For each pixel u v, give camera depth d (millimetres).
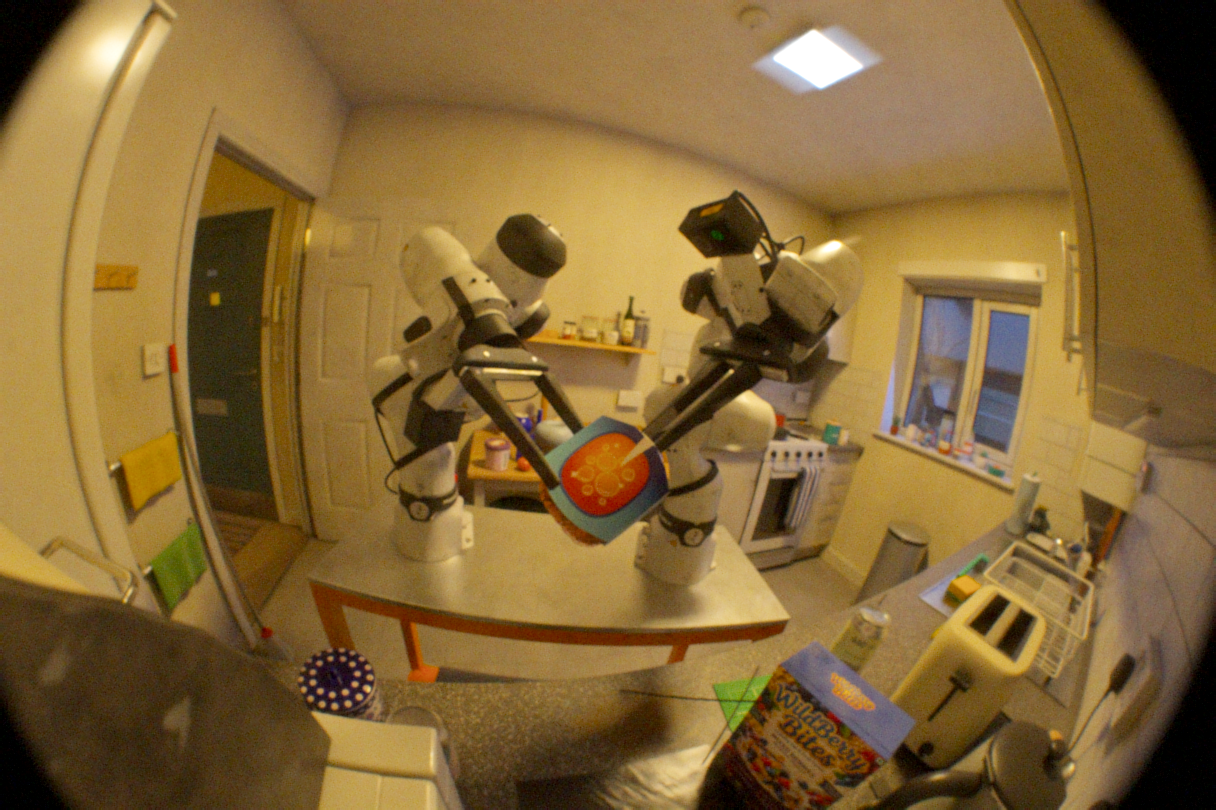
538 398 2144
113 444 427
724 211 270
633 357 2123
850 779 158
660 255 2104
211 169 1199
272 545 1653
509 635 563
